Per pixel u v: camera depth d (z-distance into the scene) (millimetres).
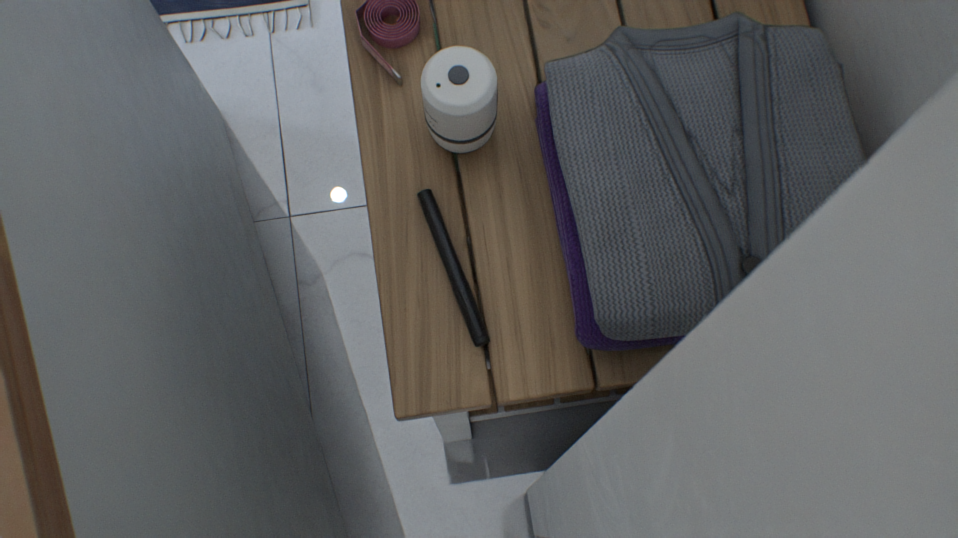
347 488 1322
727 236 674
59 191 587
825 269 153
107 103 780
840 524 163
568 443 1336
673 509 305
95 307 581
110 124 767
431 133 773
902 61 712
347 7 838
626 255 666
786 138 700
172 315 760
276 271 1401
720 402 229
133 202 757
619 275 663
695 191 688
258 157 1446
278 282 1396
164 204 865
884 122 754
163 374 679
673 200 687
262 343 1140
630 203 682
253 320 1132
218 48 1492
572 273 730
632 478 376
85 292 572
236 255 1167
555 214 780
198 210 1019
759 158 691
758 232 672
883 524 146
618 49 746
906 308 128
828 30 830
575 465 585
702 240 673
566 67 734
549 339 763
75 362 518
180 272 838
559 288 773
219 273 1017
